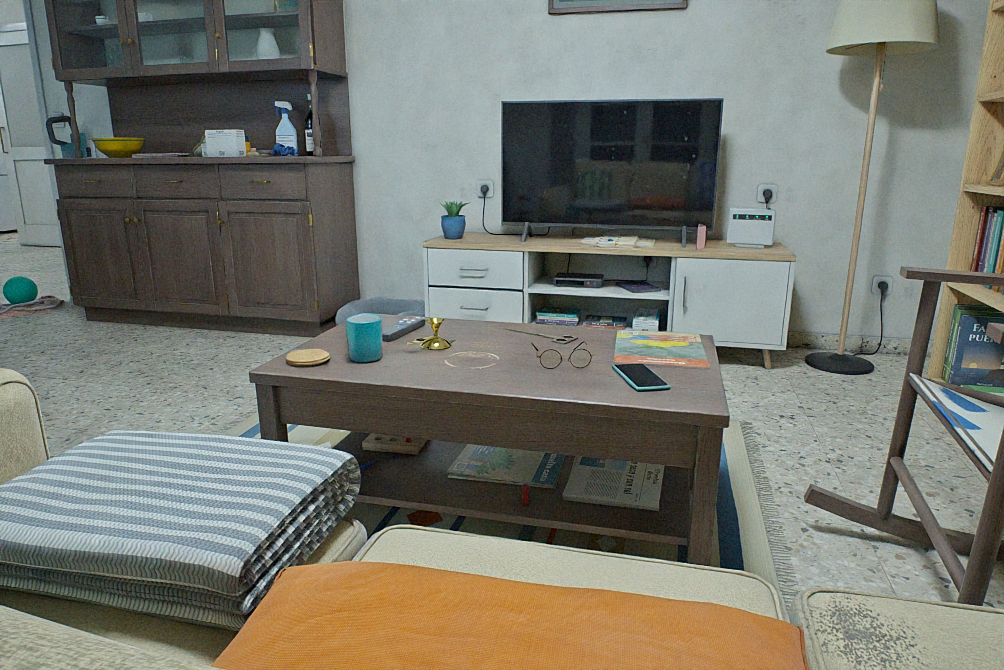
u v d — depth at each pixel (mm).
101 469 789
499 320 3004
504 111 2959
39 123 6184
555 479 1544
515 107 2943
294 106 3407
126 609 659
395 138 3348
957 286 2275
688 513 1409
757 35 2834
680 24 2897
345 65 3278
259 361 2904
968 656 621
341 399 1404
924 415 2304
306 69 3012
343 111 3349
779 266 2651
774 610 706
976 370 2324
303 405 1432
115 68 3228
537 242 2981
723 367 2829
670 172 2854
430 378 1378
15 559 656
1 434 895
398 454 1687
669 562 791
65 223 3410
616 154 2890
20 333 3350
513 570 742
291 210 3069
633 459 1277
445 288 3029
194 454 829
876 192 2877
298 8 2926
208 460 814
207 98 3516
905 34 2330
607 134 2877
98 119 3748
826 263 3003
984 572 989
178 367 2819
